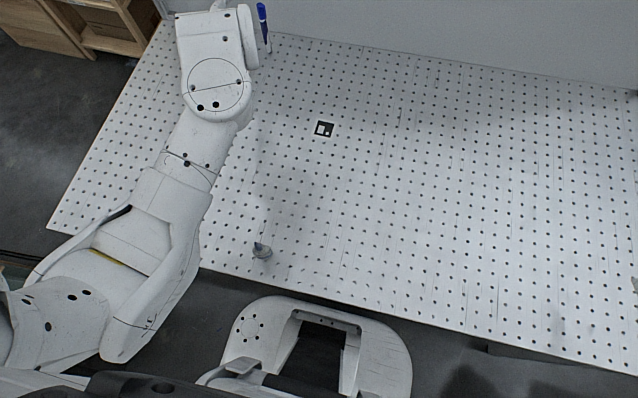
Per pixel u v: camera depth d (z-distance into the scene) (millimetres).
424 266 657
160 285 377
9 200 1546
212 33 409
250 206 714
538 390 1207
